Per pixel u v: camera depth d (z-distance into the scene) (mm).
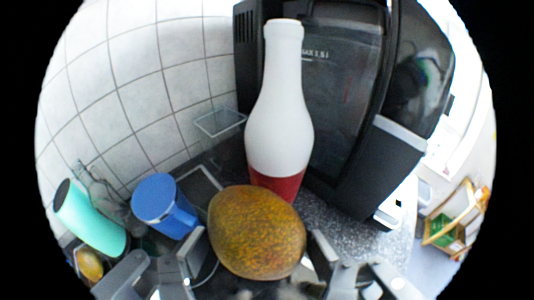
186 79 254
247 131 145
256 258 60
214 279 139
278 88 114
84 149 112
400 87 92
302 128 129
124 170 208
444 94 52
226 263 65
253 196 91
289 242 67
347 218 225
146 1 93
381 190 154
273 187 166
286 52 96
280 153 131
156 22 140
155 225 130
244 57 226
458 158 404
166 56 196
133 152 218
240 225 73
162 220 133
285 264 60
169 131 275
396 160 125
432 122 74
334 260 53
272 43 94
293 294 123
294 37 88
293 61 102
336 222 222
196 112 311
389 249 148
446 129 545
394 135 118
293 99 119
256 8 153
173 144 296
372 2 70
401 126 107
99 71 99
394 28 64
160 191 156
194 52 235
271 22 84
